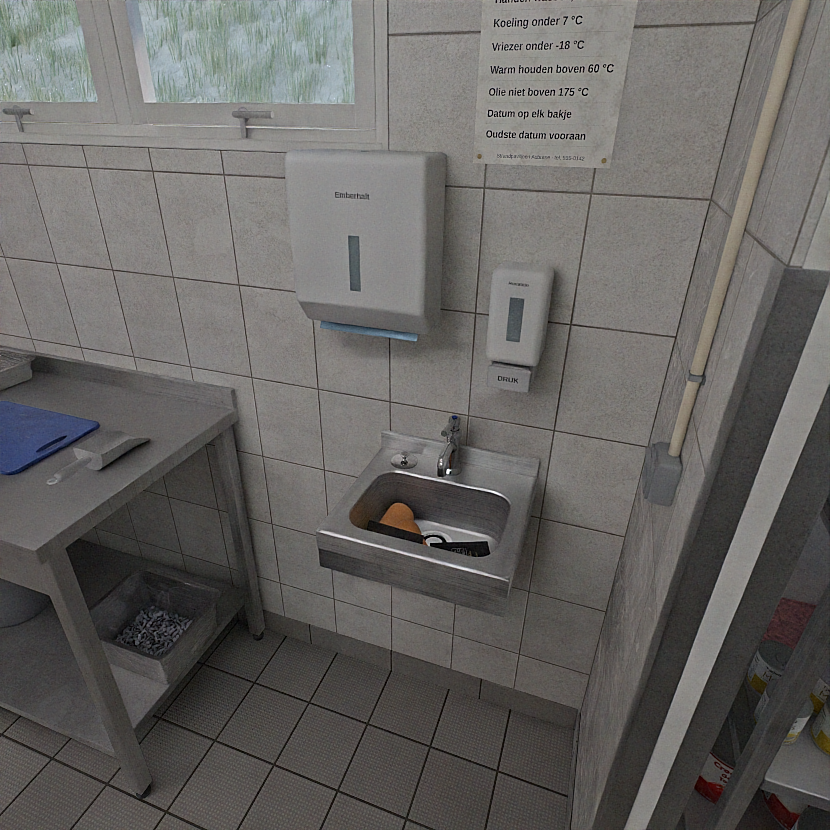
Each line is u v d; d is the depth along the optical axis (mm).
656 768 811
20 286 1604
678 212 962
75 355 1656
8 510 1106
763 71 710
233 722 1645
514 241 1077
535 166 1006
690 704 735
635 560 1061
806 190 463
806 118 498
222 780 1500
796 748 920
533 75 942
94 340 1599
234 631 1939
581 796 1236
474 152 1027
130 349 1566
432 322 1138
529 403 1221
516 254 1087
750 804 1266
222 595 1826
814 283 476
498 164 1025
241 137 1220
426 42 977
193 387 1521
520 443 1273
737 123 824
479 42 949
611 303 1067
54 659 1600
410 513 1270
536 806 1455
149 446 1332
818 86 480
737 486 579
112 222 1388
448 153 1046
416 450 1363
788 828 1215
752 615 641
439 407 1304
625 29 872
